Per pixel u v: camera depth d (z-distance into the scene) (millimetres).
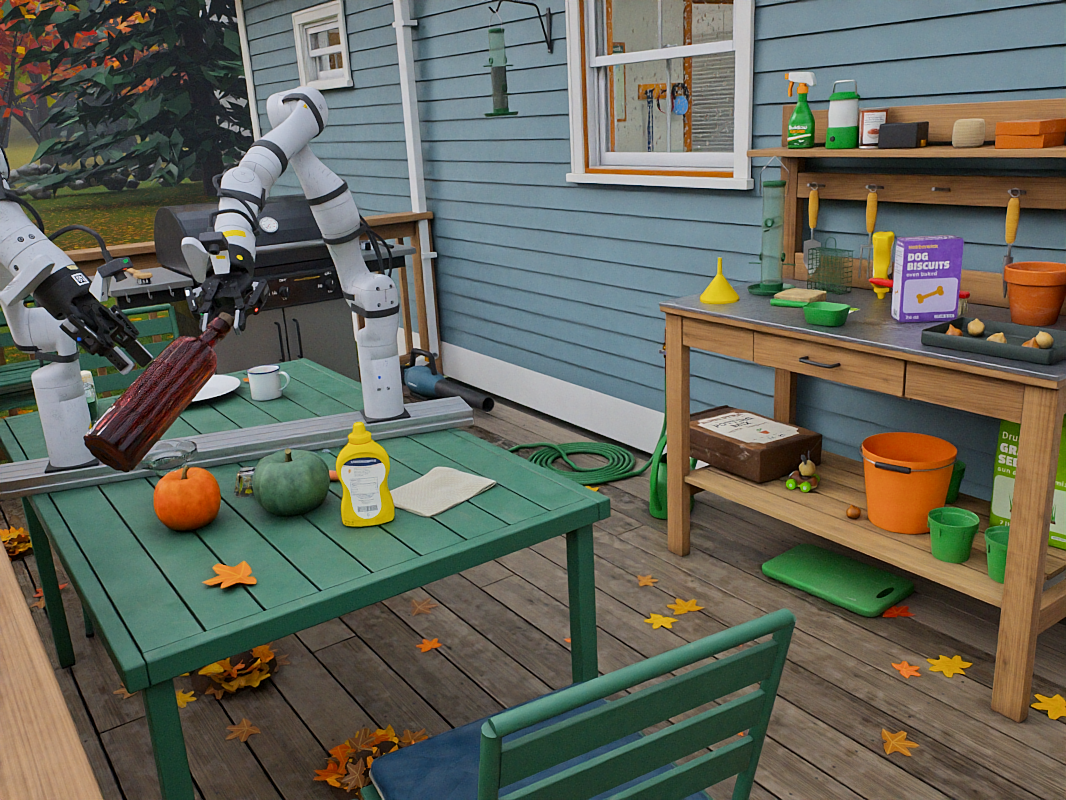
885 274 2690
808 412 3277
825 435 3230
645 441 4043
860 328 2424
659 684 1040
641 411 4021
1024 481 2070
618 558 3114
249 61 6857
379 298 2073
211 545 1658
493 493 1812
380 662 2598
